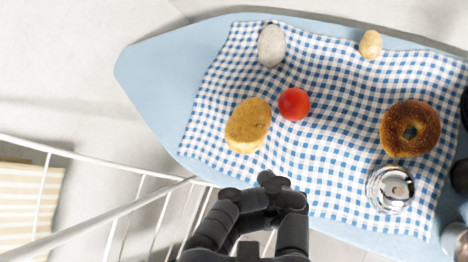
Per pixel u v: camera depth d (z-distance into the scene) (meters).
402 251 0.330
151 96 0.596
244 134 0.402
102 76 0.688
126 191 0.914
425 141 0.326
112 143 0.796
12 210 0.443
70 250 0.727
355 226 0.370
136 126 0.871
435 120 0.322
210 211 0.210
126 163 0.878
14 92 0.470
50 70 0.540
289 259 0.161
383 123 0.364
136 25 0.731
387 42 0.399
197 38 0.573
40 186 0.501
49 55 0.525
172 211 1.236
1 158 0.434
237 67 0.513
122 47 0.716
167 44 0.609
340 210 0.385
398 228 0.338
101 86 0.696
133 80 0.635
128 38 0.723
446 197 0.317
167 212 1.200
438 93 0.347
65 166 0.655
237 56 0.516
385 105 0.385
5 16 0.393
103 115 0.733
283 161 0.438
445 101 0.340
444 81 0.346
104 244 0.871
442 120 0.340
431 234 0.316
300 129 0.437
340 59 0.428
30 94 0.510
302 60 0.459
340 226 0.380
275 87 0.471
